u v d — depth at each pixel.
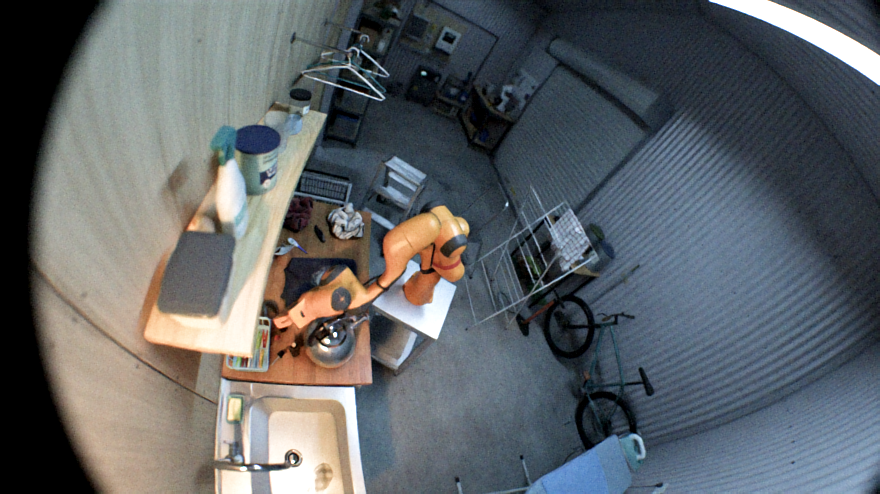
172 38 0.180
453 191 3.788
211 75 0.336
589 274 2.734
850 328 0.826
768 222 1.494
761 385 1.317
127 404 0.168
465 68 5.069
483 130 5.068
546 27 4.386
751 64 1.515
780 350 1.267
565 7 3.744
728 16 1.408
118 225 0.181
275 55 0.633
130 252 0.214
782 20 0.379
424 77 4.794
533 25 4.528
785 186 1.364
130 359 0.199
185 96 0.277
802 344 1.125
